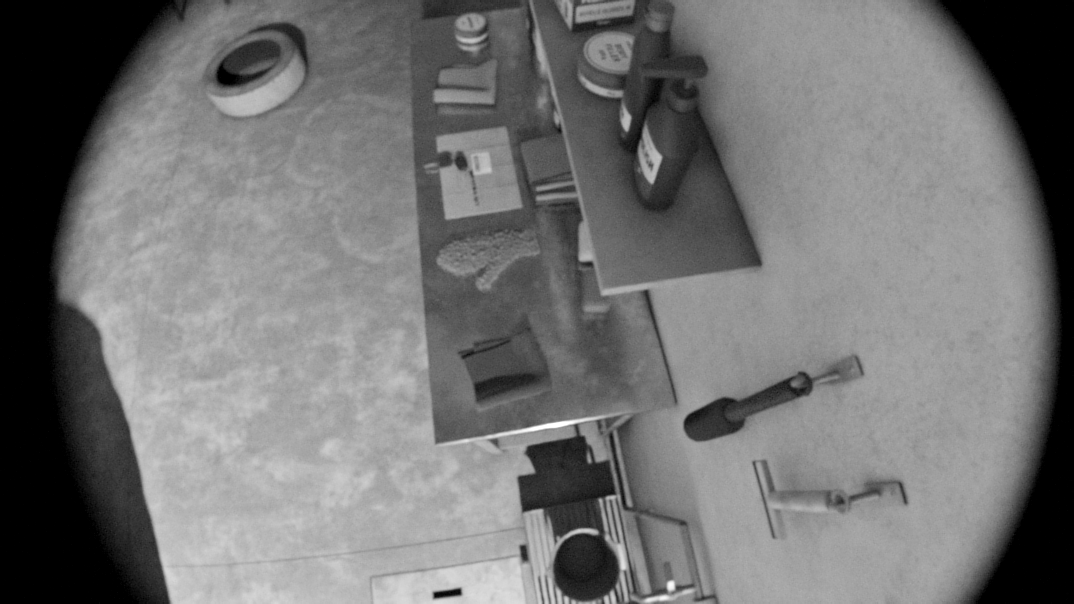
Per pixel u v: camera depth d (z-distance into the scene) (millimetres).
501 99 1339
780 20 438
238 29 2799
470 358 1036
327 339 1974
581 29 736
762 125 518
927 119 296
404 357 1950
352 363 1936
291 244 2149
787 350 550
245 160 2346
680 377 969
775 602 654
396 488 1754
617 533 1704
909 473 369
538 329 1072
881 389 396
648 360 1048
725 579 861
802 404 533
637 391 1021
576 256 1145
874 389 406
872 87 342
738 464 740
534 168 1165
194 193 2266
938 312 321
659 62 425
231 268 2099
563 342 1061
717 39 575
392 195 2258
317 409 1861
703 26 604
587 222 597
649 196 581
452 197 1200
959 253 293
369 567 1644
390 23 2770
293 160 2342
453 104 1330
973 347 291
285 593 1594
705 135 656
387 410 1866
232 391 1879
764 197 545
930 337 332
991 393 278
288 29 2772
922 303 336
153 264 2109
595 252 580
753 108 529
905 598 375
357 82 2560
